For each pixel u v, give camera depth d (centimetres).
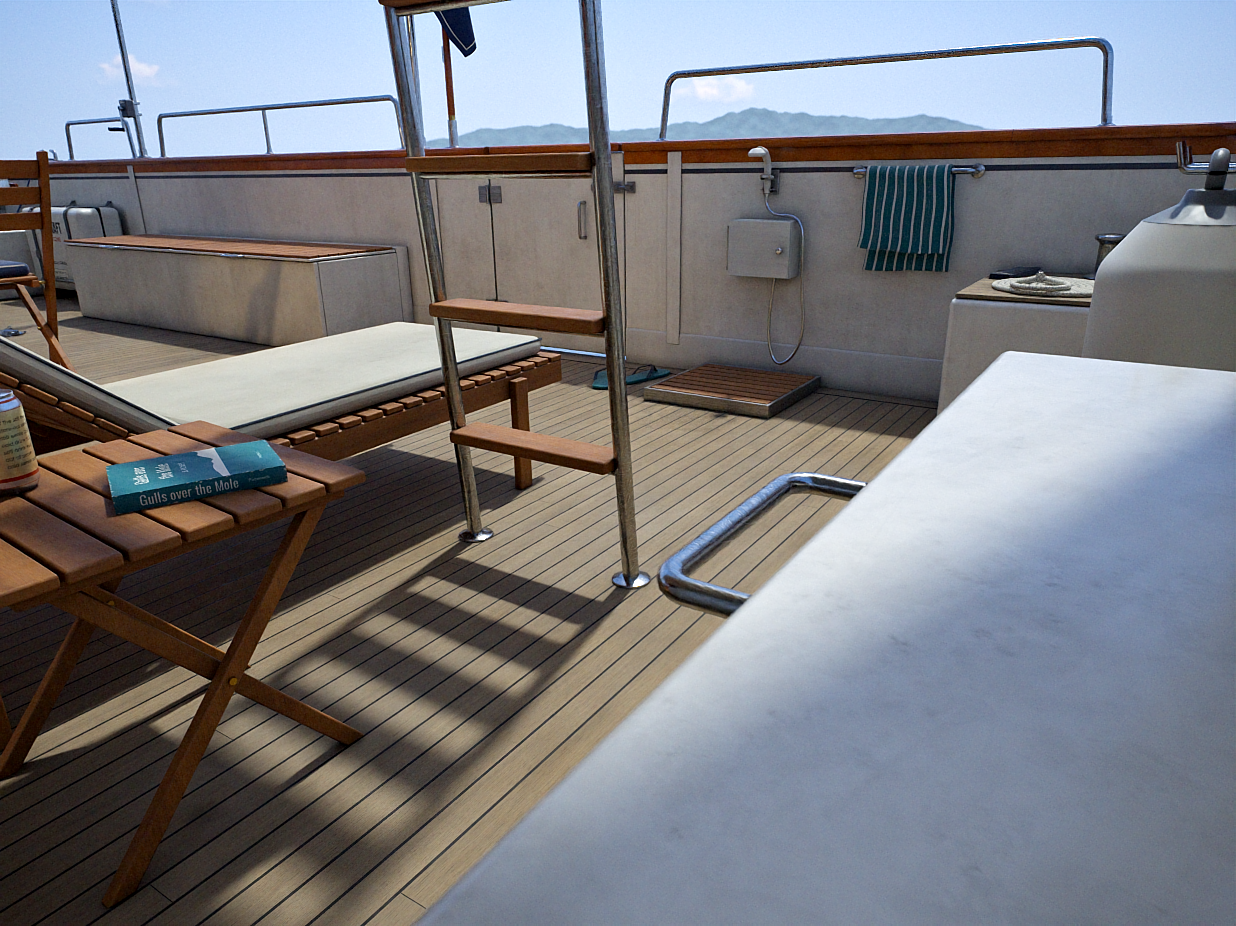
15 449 101.3
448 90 374.4
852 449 245.7
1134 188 244.7
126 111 503.4
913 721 20.3
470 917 15.2
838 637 24.0
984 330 220.5
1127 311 93.9
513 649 146.1
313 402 165.5
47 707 119.3
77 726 127.4
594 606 160.0
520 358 220.3
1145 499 33.4
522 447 166.2
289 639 150.3
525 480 218.8
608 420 277.4
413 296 419.3
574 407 293.0
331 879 99.2
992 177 263.9
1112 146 244.3
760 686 21.8
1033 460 37.9
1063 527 30.9
